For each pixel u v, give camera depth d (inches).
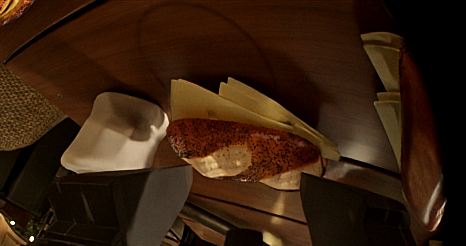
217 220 13.97
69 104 11.18
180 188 5.09
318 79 3.03
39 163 60.01
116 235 3.57
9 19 4.34
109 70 7.39
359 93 2.26
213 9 3.41
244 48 3.87
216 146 5.64
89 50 6.82
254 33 3.32
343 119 3.20
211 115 5.72
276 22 2.70
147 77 6.82
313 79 3.15
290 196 7.70
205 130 5.74
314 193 3.24
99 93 9.08
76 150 8.01
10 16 4.18
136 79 7.19
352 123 3.01
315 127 4.20
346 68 2.15
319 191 3.00
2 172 54.32
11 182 58.94
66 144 63.84
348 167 4.12
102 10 4.95
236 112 5.01
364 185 3.91
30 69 9.49
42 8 5.58
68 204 3.93
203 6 3.48
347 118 3.06
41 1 5.29
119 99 8.01
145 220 4.20
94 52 6.81
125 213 3.74
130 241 3.96
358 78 2.03
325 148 3.74
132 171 4.10
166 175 4.54
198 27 4.10
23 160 59.87
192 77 5.79
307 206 3.62
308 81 3.31
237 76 4.77
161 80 6.62
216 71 5.06
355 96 2.42
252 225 12.71
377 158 2.84
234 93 4.89
